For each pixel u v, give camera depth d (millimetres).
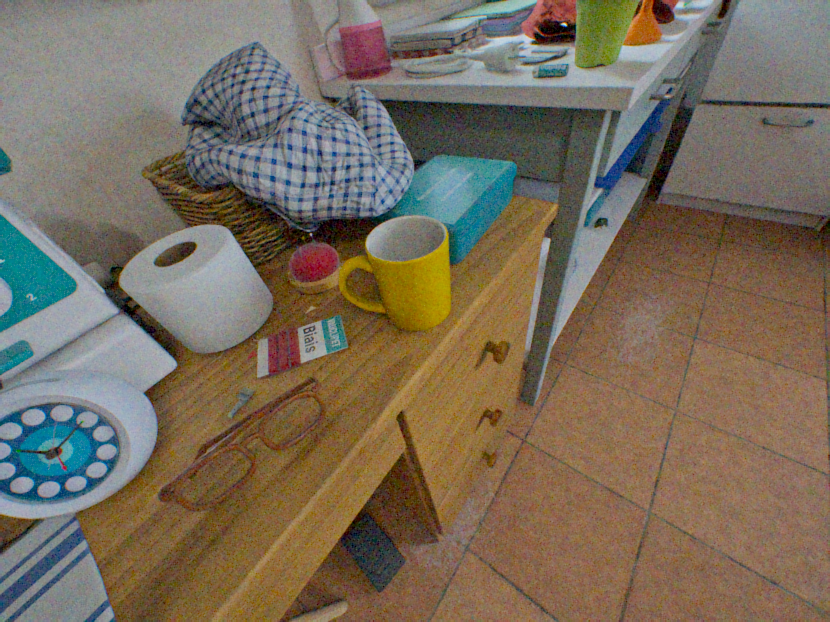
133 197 548
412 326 346
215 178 389
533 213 484
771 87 1259
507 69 552
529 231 455
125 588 229
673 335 1179
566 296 1083
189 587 224
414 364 327
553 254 664
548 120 525
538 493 895
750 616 687
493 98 525
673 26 625
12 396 227
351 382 322
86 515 268
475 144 625
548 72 492
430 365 333
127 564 239
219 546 239
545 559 797
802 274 1290
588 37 480
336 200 381
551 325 792
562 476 916
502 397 724
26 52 415
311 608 793
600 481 895
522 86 491
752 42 1219
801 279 1274
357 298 345
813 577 714
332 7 692
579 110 484
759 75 1258
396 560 812
